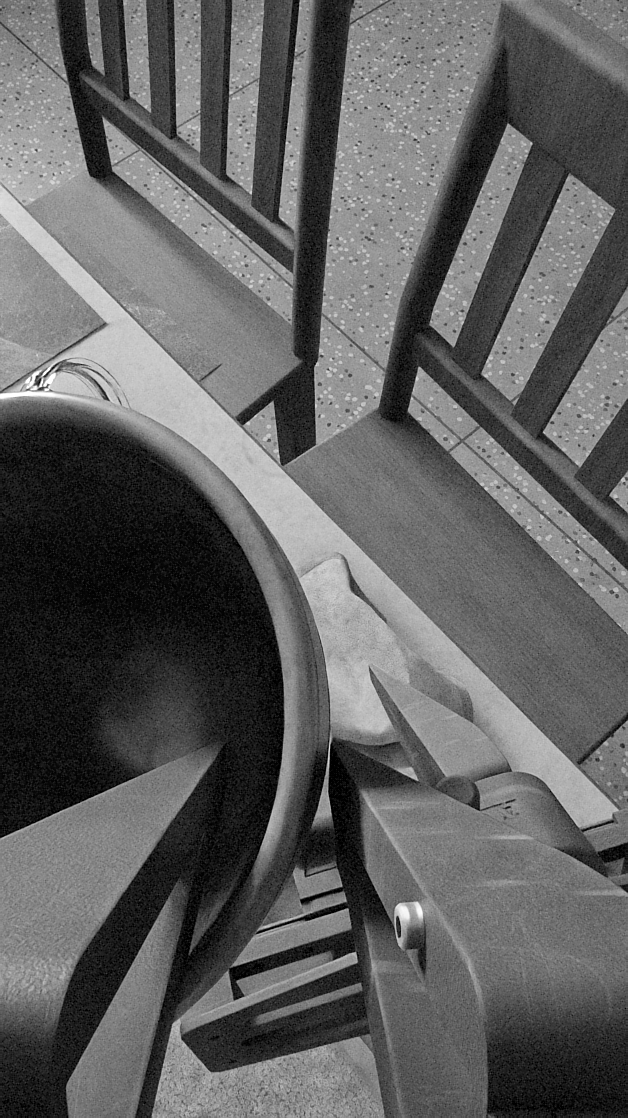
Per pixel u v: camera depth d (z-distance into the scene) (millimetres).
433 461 903
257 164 819
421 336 797
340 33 653
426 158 1677
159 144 906
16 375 577
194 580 184
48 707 195
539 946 71
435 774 275
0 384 574
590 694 802
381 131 1708
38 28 1841
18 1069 63
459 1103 95
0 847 89
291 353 960
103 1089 94
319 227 796
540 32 530
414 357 823
